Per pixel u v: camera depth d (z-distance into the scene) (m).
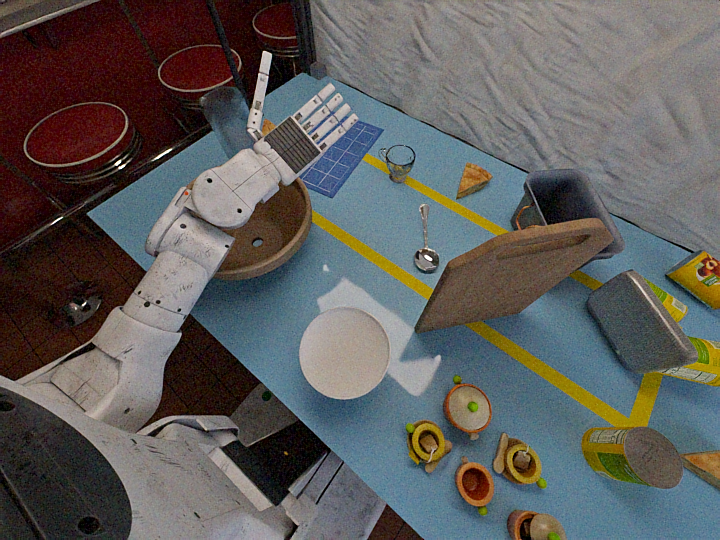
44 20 1.117
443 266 0.704
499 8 0.633
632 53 0.557
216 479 0.310
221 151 0.882
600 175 0.735
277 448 0.596
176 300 0.425
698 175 0.618
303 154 0.506
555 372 0.594
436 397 0.573
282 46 1.496
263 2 1.855
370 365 0.518
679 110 0.572
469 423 0.484
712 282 0.616
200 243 0.435
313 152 0.510
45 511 0.111
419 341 0.623
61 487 0.122
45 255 1.656
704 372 0.510
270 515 0.353
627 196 0.725
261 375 0.592
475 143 0.885
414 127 0.930
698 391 0.578
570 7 0.564
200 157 0.871
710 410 0.563
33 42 1.243
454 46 0.739
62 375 0.394
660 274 0.694
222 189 0.427
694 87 0.540
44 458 0.127
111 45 1.437
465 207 0.785
